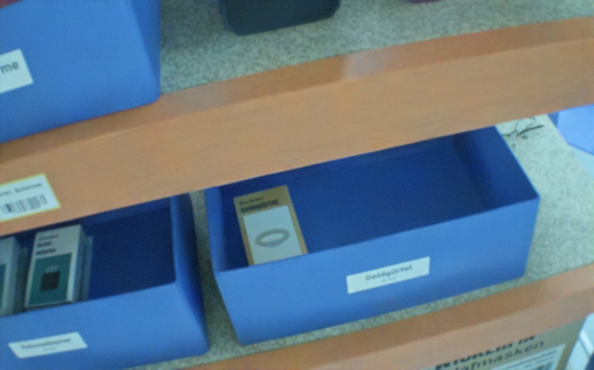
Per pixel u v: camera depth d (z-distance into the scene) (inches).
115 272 35.77
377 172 38.85
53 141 19.19
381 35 20.90
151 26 20.72
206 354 31.25
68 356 29.56
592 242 32.62
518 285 31.56
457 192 36.70
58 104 18.99
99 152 19.33
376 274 29.10
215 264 27.75
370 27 21.38
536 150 38.62
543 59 19.86
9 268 34.10
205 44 22.02
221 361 30.87
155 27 21.78
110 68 18.52
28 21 16.84
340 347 30.58
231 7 21.08
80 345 29.06
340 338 30.96
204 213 38.59
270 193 35.68
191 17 23.77
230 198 38.94
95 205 20.74
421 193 37.06
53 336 28.30
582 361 48.50
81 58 18.08
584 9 21.04
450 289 31.10
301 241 32.81
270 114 19.59
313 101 19.54
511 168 30.63
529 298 30.81
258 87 19.59
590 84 20.96
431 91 20.04
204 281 34.74
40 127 19.41
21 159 18.90
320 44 20.94
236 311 29.22
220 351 31.28
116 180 20.20
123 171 20.01
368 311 31.03
